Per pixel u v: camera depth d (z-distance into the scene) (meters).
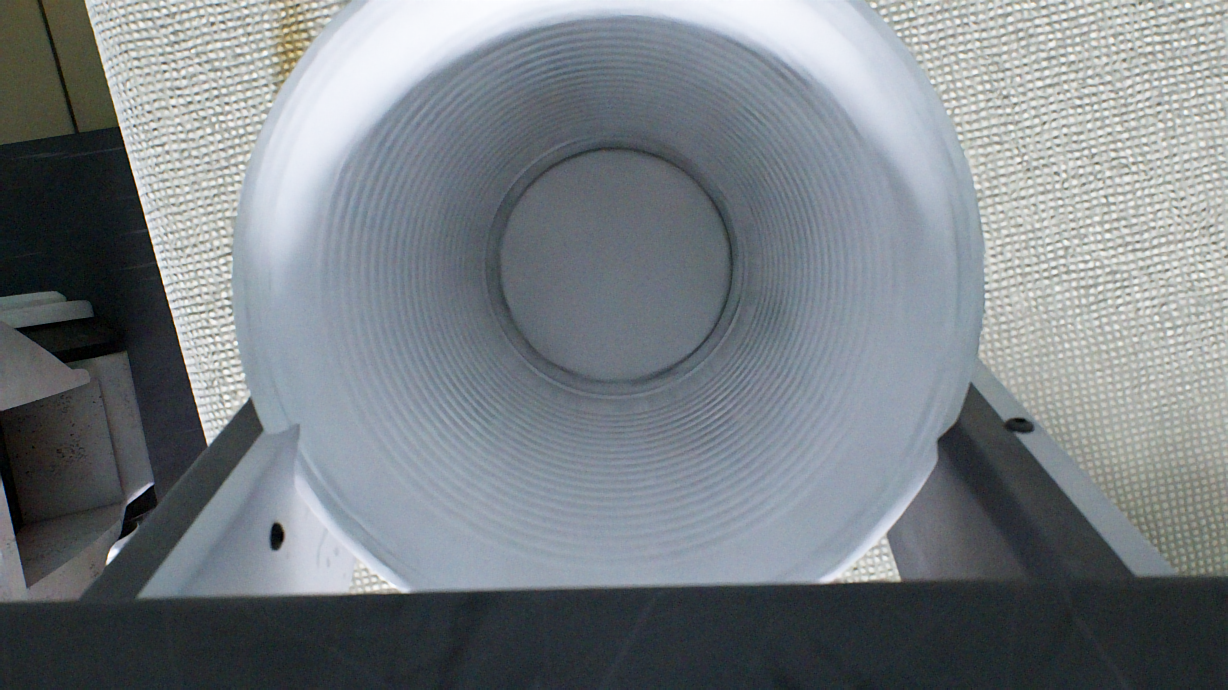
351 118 0.100
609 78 0.135
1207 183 0.173
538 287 0.172
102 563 0.542
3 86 0.955
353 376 0.109
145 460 0.721
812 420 0.118
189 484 0.084
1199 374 0.177
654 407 0.164
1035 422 0.092
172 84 0.172
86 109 0.957
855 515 0.096
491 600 0.052
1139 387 0.177
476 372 0.148
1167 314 0.176
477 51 0.110
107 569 0.073
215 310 0.176
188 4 0.170
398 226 0.126
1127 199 0.174
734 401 0.145
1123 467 0.179
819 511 0.102
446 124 0.123
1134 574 0.069
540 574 0.104
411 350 0.129
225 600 0.052
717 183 0.168
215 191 0.174
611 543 0.113
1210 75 0.172
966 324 0.093
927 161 0.093
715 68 0.120
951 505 0.090
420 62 0.103
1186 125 0.172
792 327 0.140
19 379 0.483
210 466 0.087
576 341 0.173
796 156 0.125
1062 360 0.177
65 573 0.496
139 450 0.712
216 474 0.086
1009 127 0.172
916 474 0.094
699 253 0.171
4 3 0.947
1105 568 0.070
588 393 0.172
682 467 0.134
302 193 0.097
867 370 0.110
